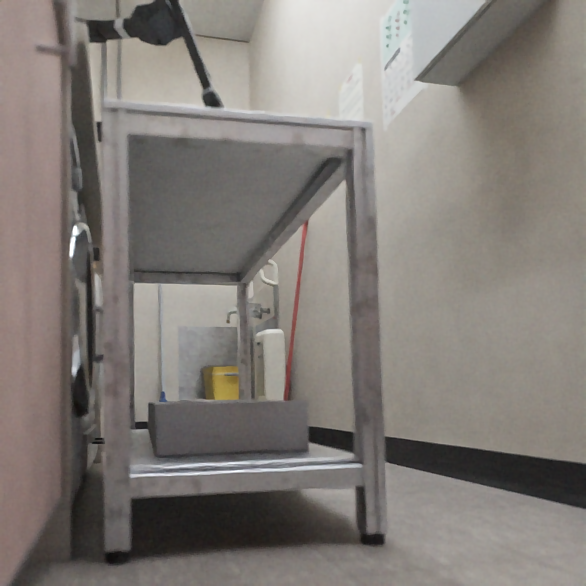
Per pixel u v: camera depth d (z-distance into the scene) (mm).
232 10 3511
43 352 600
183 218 1286
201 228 1364
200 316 3646
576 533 882
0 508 382
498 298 1321
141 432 1612
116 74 3619
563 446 1130
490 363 1351
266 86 3379
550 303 1161
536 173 1198
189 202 1182
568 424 1117
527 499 1171
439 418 1569
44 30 627
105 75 3557
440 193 1556
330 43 2355
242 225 1346
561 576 678
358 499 857
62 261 800
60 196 785
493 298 1338
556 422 1148
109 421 768
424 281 1641
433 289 1594
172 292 3614
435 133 1579
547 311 1170
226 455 922
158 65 3688
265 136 839
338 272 2287
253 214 1266
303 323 2728
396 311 1809
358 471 834
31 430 516
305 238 2623
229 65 3804
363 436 837
